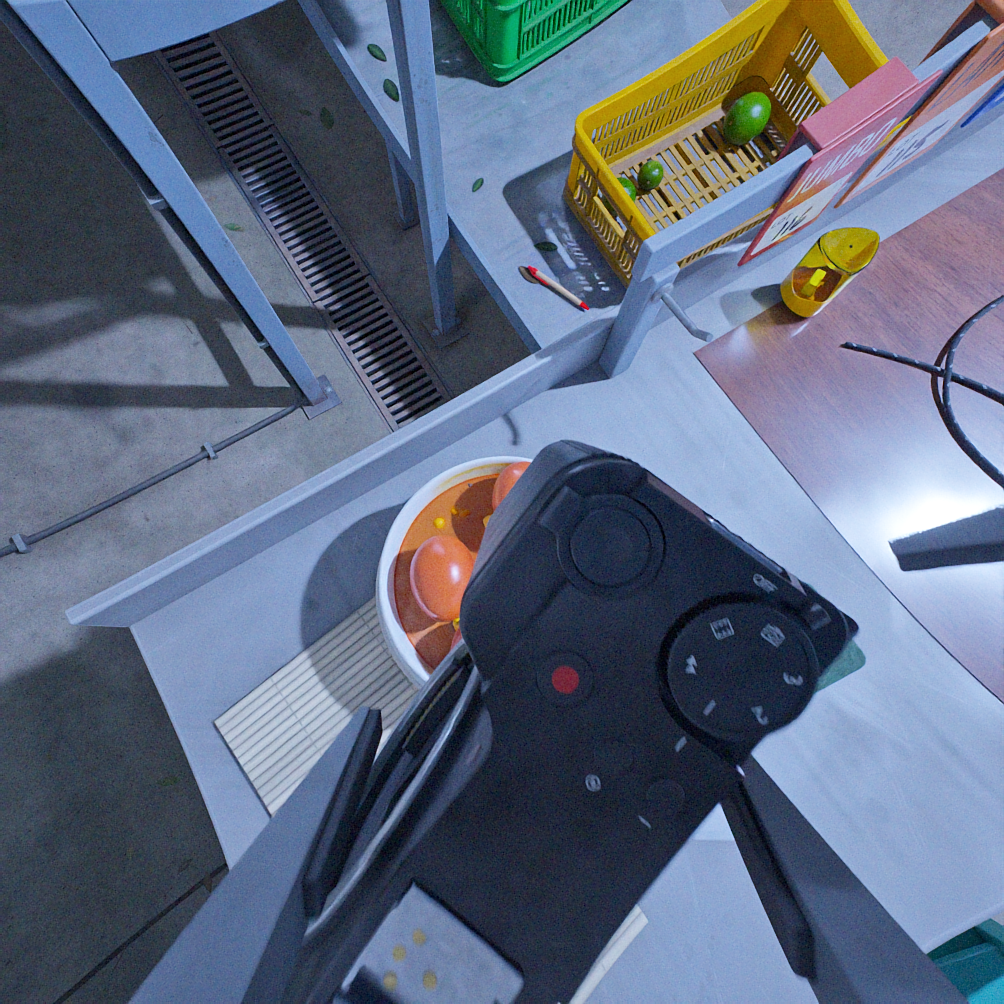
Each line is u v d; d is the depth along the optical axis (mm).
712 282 498
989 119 548
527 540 76
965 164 553
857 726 435
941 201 546
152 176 741
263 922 71
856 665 413
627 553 72
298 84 1616
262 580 460
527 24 1131
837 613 77
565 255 1108
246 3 664
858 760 430
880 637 451
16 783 1185
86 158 1543
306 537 469
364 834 131
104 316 1439
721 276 498
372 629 446
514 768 77
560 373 484
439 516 418
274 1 674
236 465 1345
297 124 1587
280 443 1359
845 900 74
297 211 1523
